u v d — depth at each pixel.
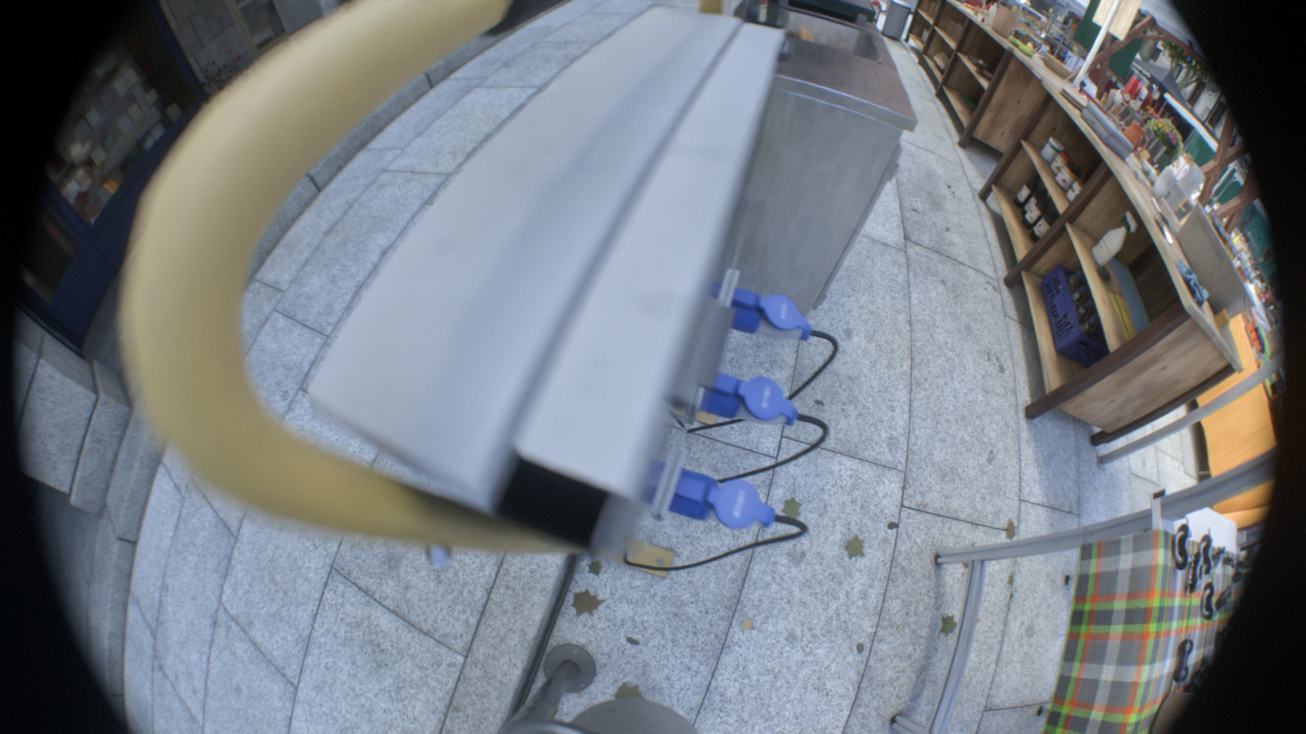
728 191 0.159
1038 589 0.881
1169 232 0.502
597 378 0.121
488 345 0.127
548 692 0.648
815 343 1.338
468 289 0.137
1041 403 1.099
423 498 0.120
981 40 1.798
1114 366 0.742
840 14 0.927
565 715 0.833
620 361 0.123
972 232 1.642
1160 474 0.967
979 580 0.766
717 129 0.182
